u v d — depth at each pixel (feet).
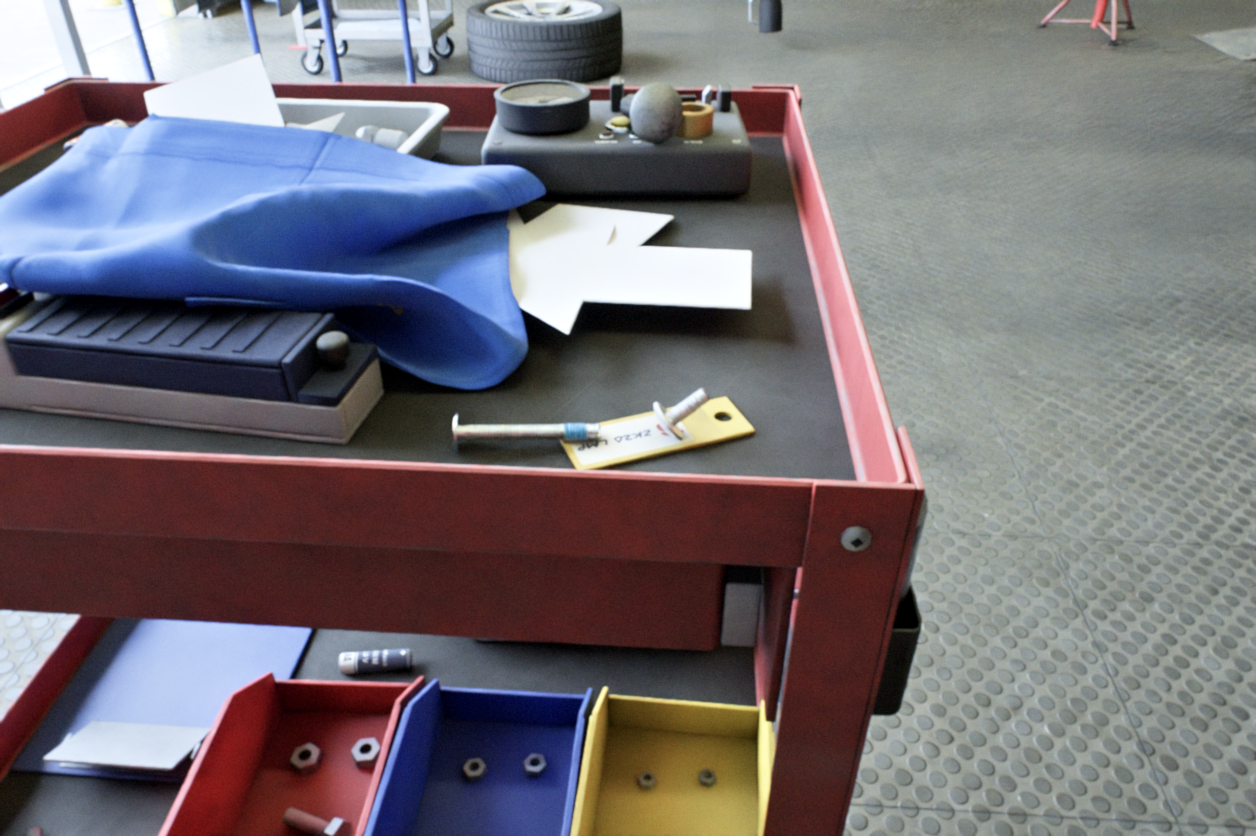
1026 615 4.369
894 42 14.409
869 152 9.992
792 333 1.281
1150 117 11.072
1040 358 6.351
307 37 12.443
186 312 1.104
